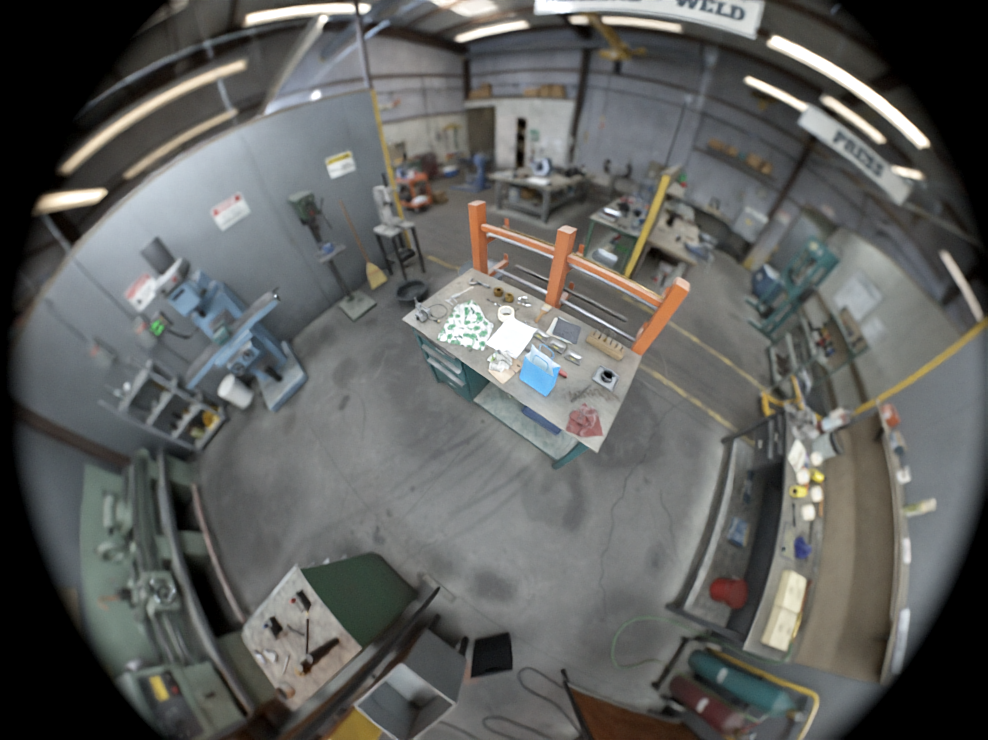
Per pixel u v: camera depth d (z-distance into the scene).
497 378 1.285
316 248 2.287
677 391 2.262
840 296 1.958
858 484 0.507
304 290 2.445
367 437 1.965
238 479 1.563
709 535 1.440
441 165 6.810
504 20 2.397
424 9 1.777
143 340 0.800
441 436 2.004
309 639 0.502
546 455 1.928
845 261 1.796
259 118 0.859
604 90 3.564
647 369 2.414
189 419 1.376
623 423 2.077
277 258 1.922
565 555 1.486
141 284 0.662
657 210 2.019
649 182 4.731
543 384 1.160
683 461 1.846
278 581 1.132
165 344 1.074
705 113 2.639
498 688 0.880
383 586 1.084
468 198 5.213
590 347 1.418
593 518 1.635
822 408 1.399
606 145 4.810
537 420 1.909
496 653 0.922
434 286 3.113
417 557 1.454
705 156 3.428
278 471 1.691
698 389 2.275
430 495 1.728
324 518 1.531
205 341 1.517
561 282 1.481
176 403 1.310
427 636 0.897
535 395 1.237
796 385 1.586
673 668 0.745
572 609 1.246
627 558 1.436
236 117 1.573
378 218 2.770
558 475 1.835
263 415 1.997
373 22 1.784
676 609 1.050
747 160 2.669
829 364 1.432
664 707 0.599
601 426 1.141
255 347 1.556
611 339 1.458
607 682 0.854
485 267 1.875
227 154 0.844
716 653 0.705
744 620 0.763
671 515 1.590
